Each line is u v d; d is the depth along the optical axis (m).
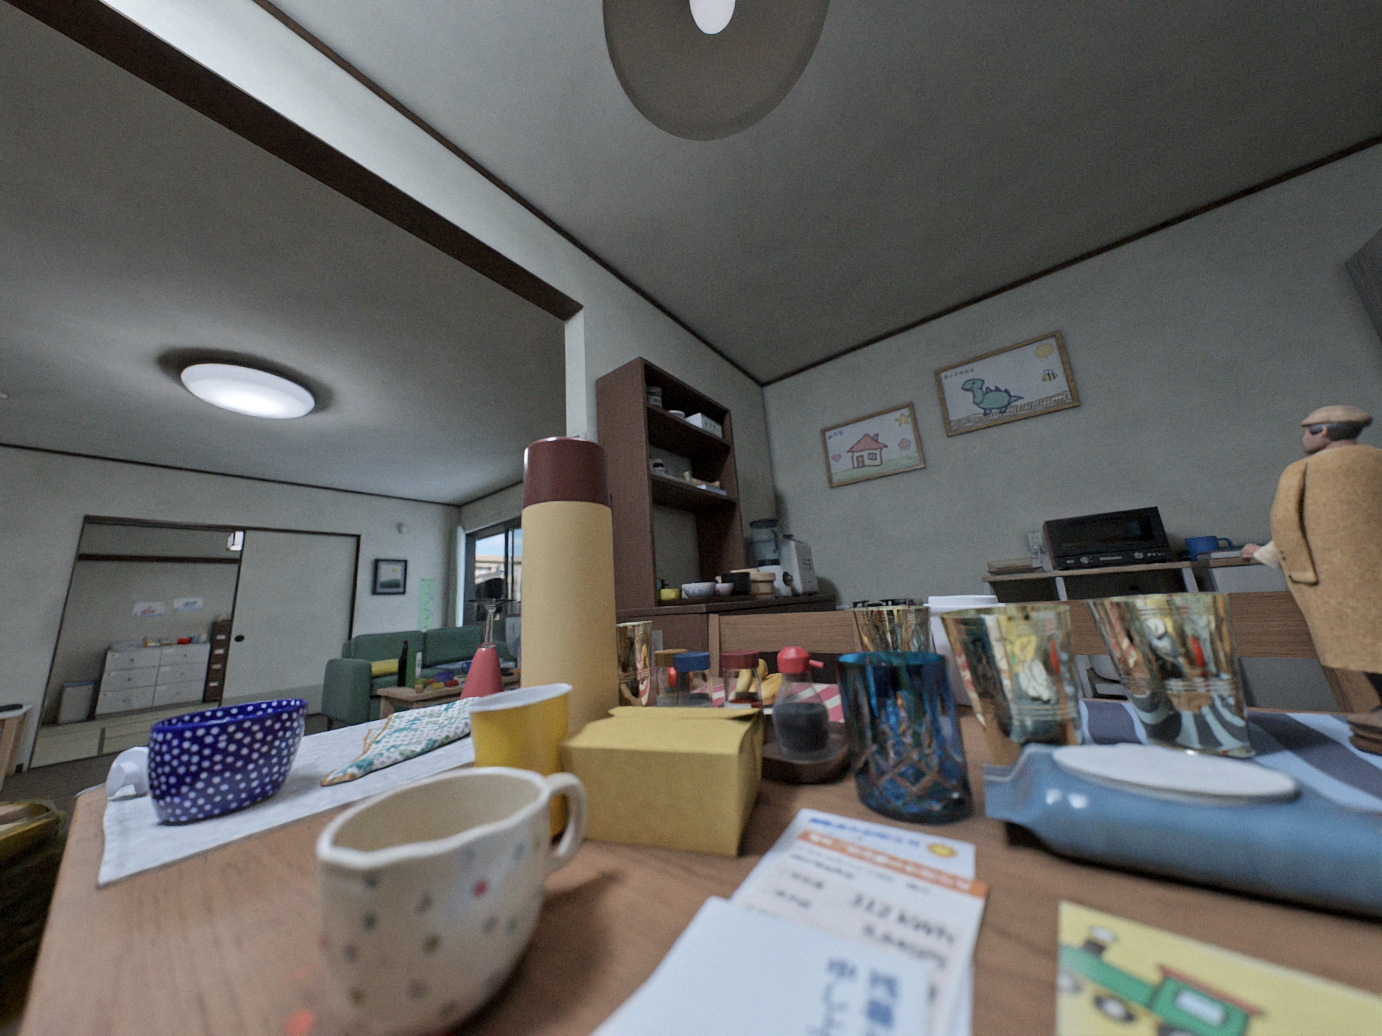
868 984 0.169
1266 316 1.736
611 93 1.313
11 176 1.426
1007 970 0.174
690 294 2.190
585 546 0.422
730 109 0.705
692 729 0.306
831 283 2.182
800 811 0.314
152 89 1.227
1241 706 0.350
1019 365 2.216
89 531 5.443
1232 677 0.351
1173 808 0.218
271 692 4.163
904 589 2.423
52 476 3.397
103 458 3.602
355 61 1.197
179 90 0.988
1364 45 1.325
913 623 0.503
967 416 2.331
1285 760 0.336
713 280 2.106
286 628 4.331
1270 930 0.184
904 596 2.419
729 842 0.264
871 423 2.640
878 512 2.558
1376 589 0.327
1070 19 1.214
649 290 2.143
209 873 0.287
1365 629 0.326
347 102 1.187
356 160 1.177
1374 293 1.543
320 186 1.528
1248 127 1.549
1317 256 1.675
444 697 2.565
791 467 2.941
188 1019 0.178
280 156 1.139
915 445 2.473
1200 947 0.177
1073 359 2.091
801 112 1.401
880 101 1.385
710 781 0.270
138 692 5.238
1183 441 1.834
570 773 0.303
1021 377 2.204
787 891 0.227
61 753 3.520
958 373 2.382
